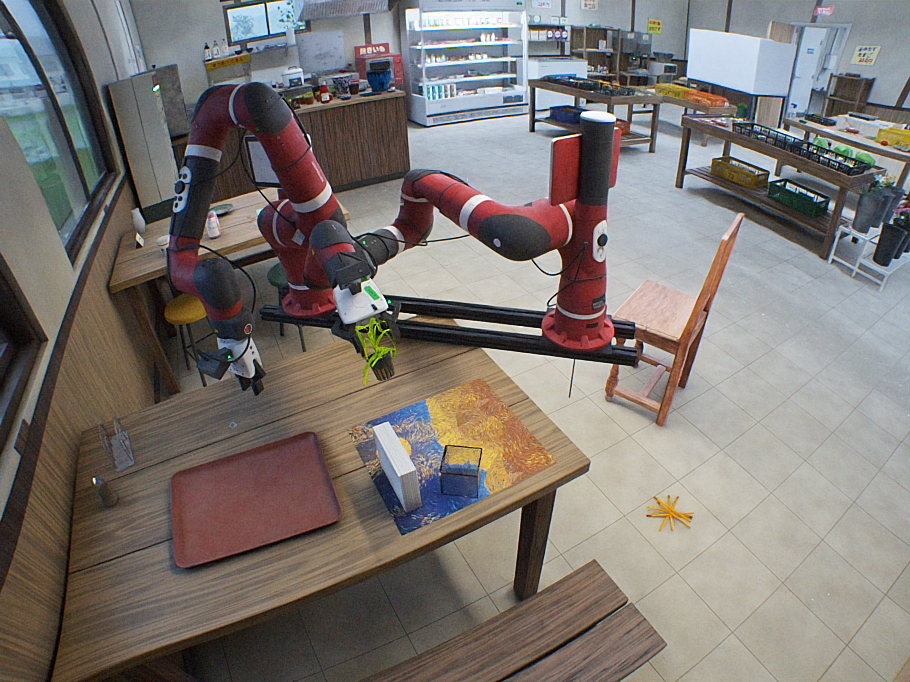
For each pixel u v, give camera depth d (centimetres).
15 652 64.8
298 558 90.7
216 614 79.6
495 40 703.8
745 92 585.4
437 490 104.0
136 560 87.3
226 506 100.0
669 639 135.3
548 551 166.3
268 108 93.0
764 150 356.3
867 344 251.1
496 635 104.7
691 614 141.2
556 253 346.2
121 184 263.9
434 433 117.3
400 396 128.1
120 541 90.7
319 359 141.6
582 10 761.2
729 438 202.4
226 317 101.8
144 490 102.7
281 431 118.8
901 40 570.5
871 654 120.4
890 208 320.4
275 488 104.4
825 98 661.4
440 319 155.7
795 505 169.9
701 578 151.4
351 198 453.1
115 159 264.2
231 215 242.6
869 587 136.9
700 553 159.5
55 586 79.4
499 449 112.6
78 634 72.9
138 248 219.9
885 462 180.0
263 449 112.6
